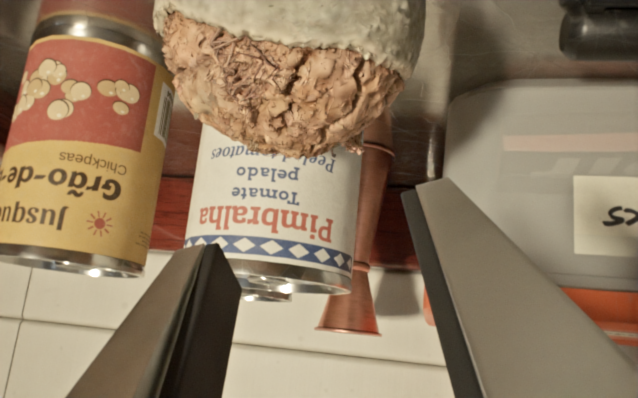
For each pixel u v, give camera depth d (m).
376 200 0.363
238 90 0.135
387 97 0.159
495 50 0.236
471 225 0.053
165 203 0.488
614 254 0.220
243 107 0.138
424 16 0.151
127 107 0.253
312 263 0.204
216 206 0.210
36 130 0.240
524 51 0.234
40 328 0.498
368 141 0.359
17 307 0.508
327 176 0.214
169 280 0.063
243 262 0.200
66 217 0.232
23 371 0.491
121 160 0.248
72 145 0.238
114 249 0.242
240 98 0.136
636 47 0.190
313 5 0.123
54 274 0.509
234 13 0.124
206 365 0.056
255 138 0.151
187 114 0.345
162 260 0.491
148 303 0.060
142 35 0.254
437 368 0.426
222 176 0.213
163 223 0.484
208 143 0.225
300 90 0.135
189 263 0.066
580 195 0.229
